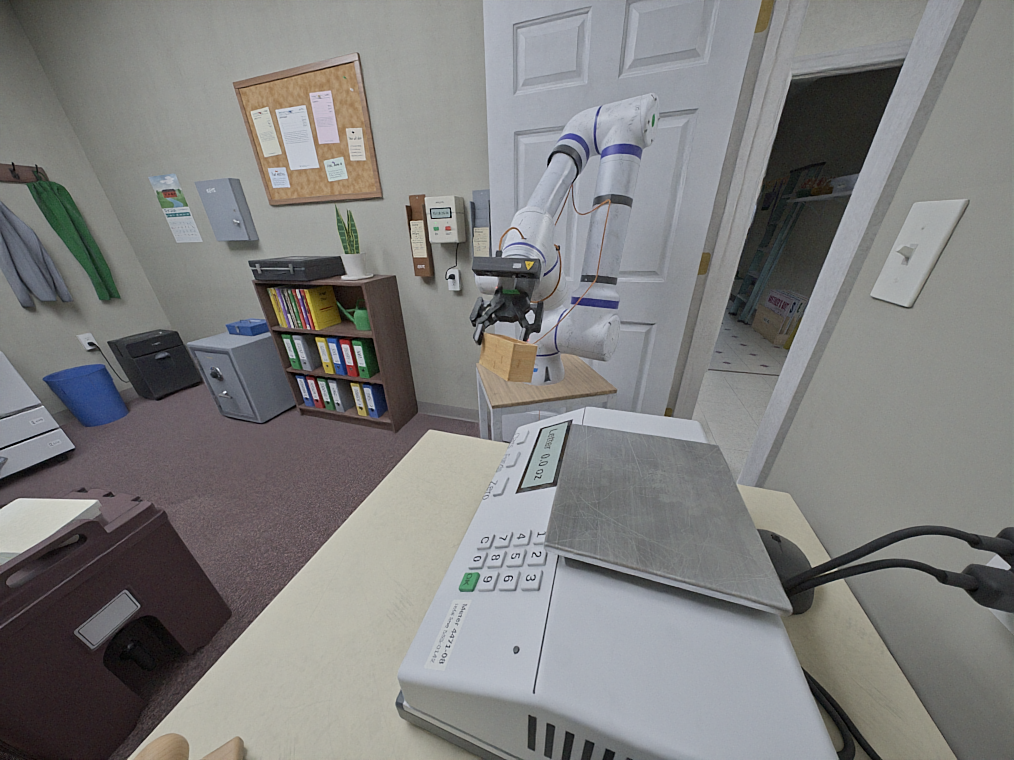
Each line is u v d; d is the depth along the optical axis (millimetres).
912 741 261
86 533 795
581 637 208
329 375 2161
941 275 357
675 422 427
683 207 1259
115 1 1823
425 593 379
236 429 2309
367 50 1531
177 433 2286
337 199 1890
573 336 1062
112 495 972
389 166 1731
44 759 755
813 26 1911
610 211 950
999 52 327
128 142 2225
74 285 2424
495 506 364
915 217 390
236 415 2388
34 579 719
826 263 534
